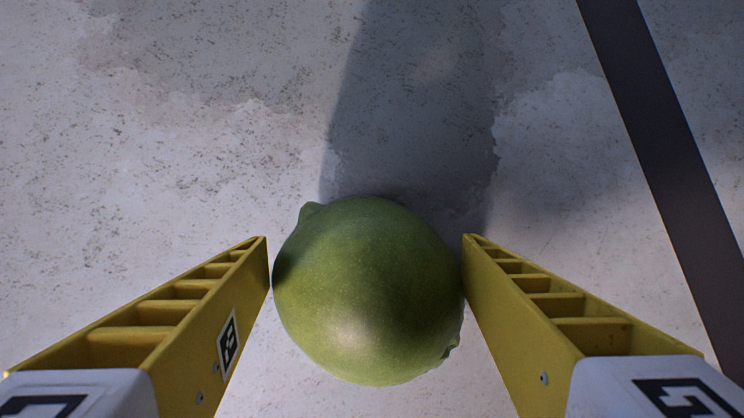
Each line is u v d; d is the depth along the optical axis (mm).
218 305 90
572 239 178
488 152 182
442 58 187
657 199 182
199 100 180
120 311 80
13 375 60
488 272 108
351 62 185
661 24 194
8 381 58
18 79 177
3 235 168
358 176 178
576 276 175
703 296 176
